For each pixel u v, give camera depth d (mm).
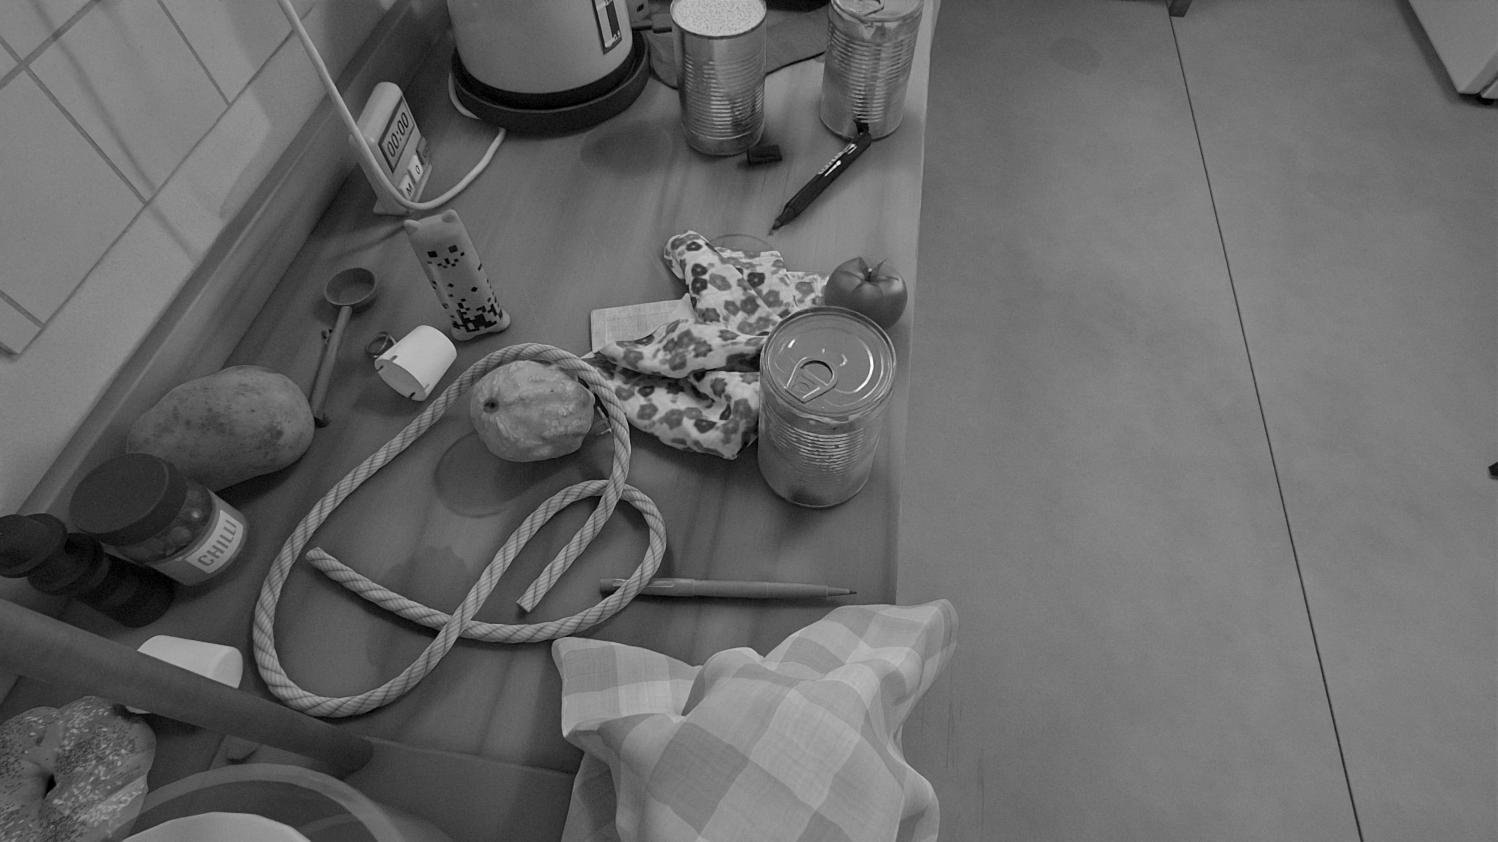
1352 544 1318
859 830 255
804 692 280
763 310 552
